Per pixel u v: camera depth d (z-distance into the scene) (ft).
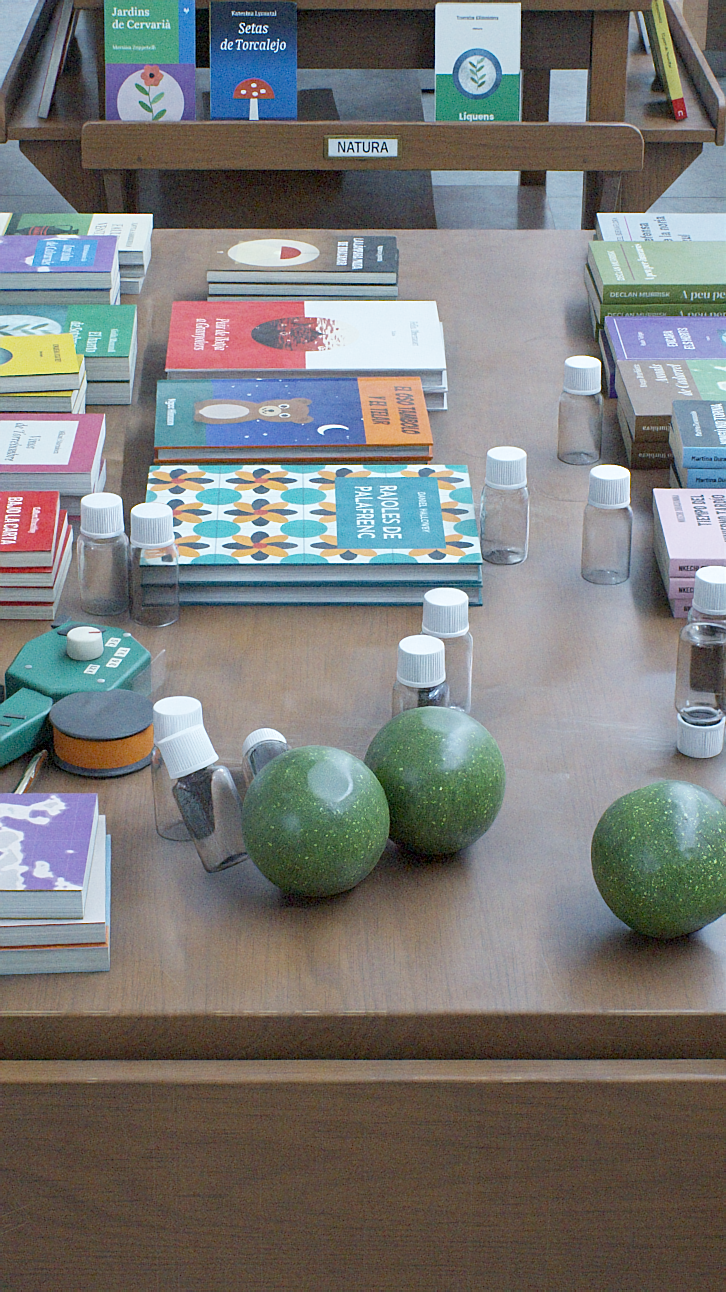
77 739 6.261
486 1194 5.503
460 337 9.065
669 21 16.391
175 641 6.950
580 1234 5.548
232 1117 5.416
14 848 5.640
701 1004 5.457
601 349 8.813
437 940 5.667
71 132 14.384
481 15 13.994
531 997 5.475
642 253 9.214
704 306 8.964
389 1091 5.394
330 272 9.053
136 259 9.416
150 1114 5.410
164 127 13.885
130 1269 5.573
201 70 18.263
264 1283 5.592
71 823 5.737
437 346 8.569
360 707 6.624
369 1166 5.470
